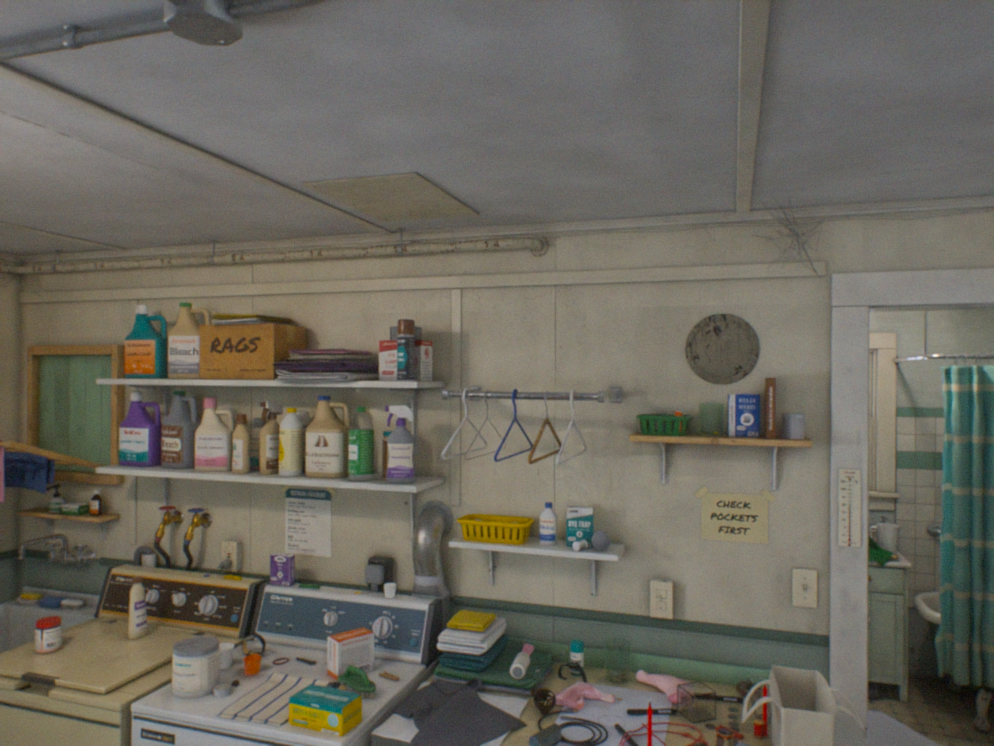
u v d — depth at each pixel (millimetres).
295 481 2478
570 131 1534
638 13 1036
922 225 2107
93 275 3078
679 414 2203
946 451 3770
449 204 2161
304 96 1352
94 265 2964
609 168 1803
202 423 2686
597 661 2378
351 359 2484
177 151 1690
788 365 2218
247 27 1086
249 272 2832
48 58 1197
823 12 1030
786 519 2217
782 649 2219
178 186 2003
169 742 2018
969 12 1027
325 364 2410
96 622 2676
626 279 2361
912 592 4488
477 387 2527
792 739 1647
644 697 2156
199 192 2067
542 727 1968
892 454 4517
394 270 2636
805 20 1053
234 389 2851
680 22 1062
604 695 2124
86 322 3088
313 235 2687
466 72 1241
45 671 2231
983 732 3802
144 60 1203
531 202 2158
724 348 2259
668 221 2322
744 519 2253
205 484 2891
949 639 3746
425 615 2407
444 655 2280
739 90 1291
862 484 2134
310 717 1914
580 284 2421
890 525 4372
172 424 2736
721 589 2275
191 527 2800
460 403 2550
